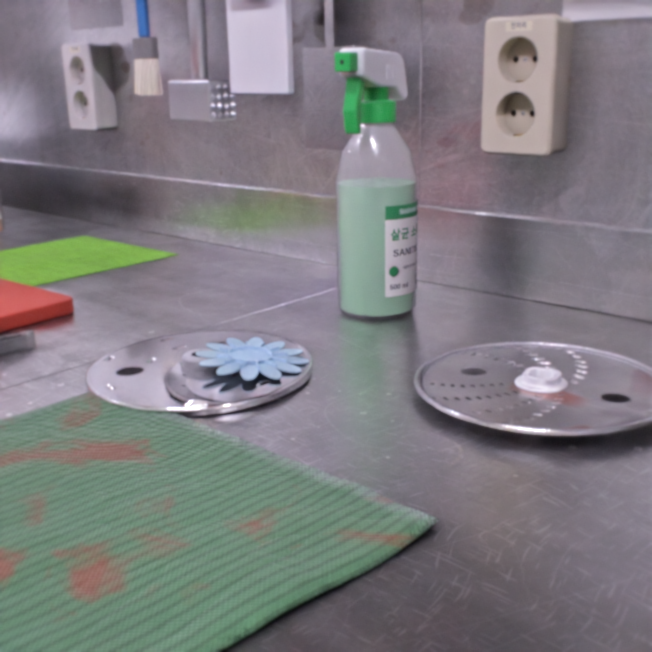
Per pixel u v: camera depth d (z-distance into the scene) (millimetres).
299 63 968
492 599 366
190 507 442
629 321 751
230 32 922
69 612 360
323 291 874
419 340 711
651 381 585
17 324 768
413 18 851
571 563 391
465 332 730
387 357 671
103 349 706
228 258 1034
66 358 685
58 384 629
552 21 720
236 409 570
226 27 1033
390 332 734
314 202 983
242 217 1072
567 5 740
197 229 1138
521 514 434
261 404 583
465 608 360
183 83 969
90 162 1294
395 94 762
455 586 375
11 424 552
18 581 381
